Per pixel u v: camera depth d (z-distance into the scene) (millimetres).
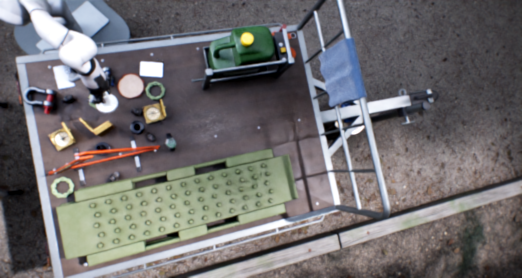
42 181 1381
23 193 1904
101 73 1135
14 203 1889
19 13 1077
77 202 1335
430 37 2656
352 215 2353
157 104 1496
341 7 1293
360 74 1276
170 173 1422
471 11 2777
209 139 1558
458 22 2733
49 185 1387
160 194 1405
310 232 2274
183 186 1421
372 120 2262
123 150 1243
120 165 1458
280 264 2090
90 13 1782
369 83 2489
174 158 1513
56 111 1419
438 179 2549
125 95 1483
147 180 1478
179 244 1483
